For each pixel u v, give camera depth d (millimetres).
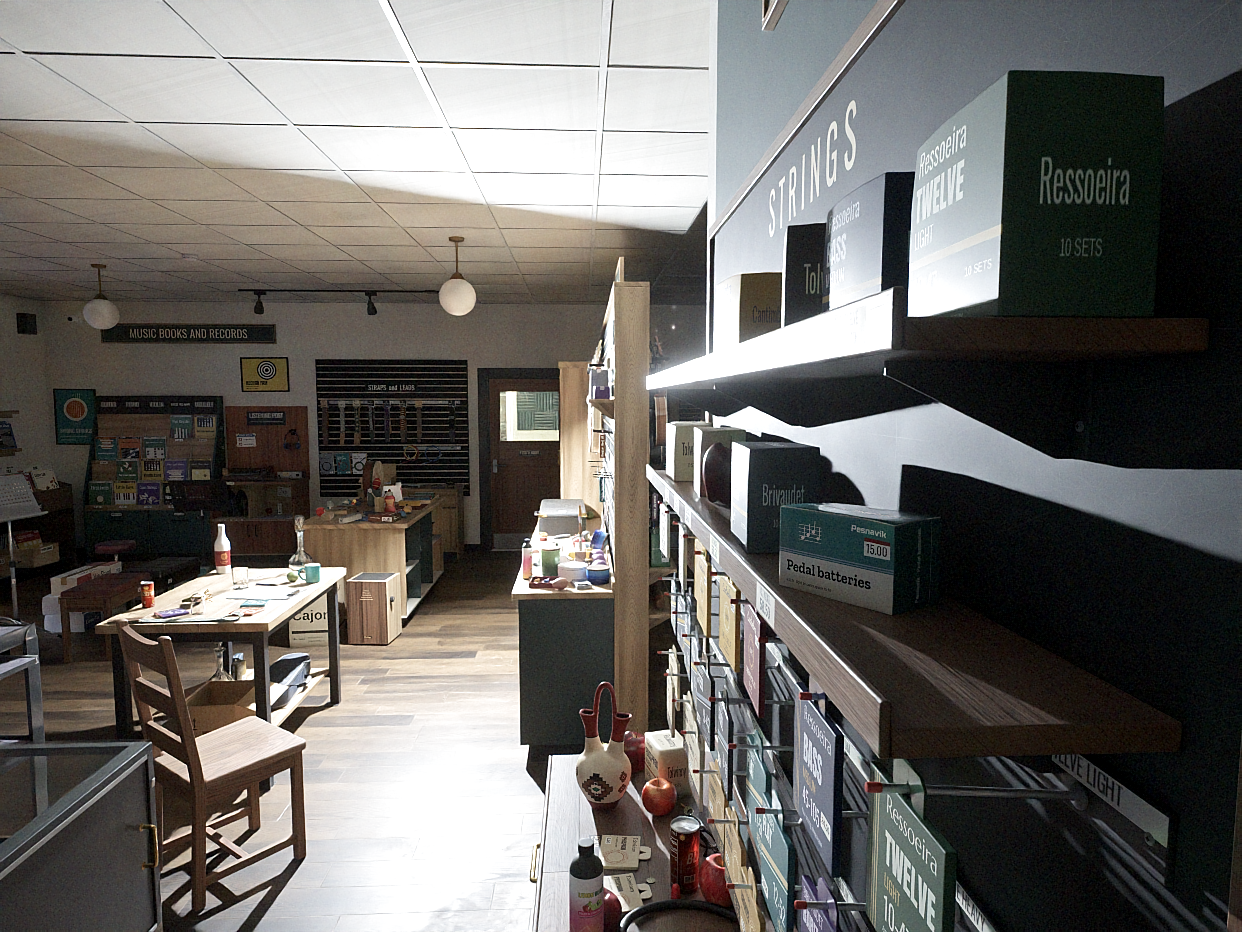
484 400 9083
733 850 1055
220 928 2655
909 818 452
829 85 923
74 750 1917
